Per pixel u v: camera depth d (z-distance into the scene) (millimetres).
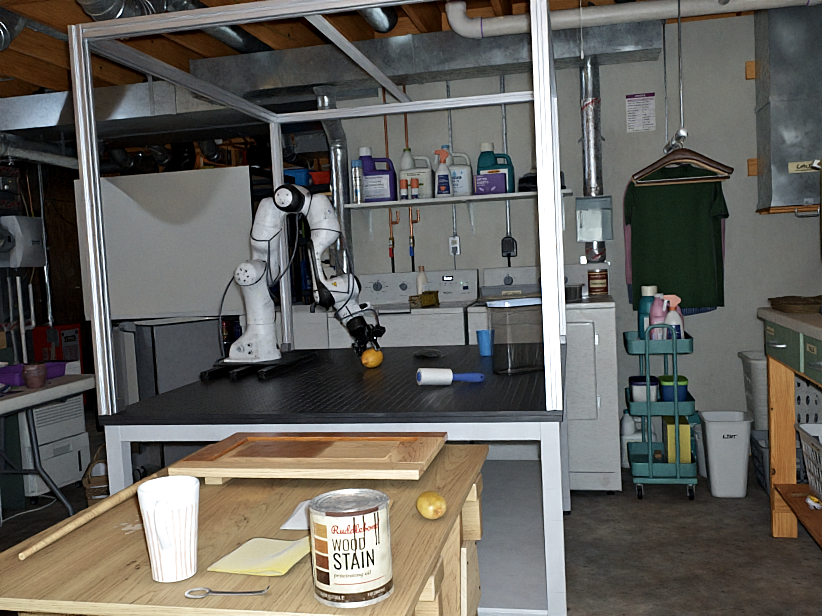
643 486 3810
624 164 4270
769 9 3730
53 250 7665
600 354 3626
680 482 3571
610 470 3657
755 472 3946
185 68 4881
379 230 4593
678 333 3582
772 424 3044
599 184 4171
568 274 4234
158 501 1089
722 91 4136
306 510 1397
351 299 3004
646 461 3870
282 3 2036
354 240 4631
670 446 3606
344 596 1009
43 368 3002
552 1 4391
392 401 2219
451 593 1571
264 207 2982
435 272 4370
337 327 3897
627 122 4248
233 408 2237
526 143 4374
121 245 5625
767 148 3848
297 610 1009
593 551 3024
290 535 1289
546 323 1963
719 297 3893
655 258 3931
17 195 5880
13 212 5833
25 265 5674
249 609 1019
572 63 4039
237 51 4675
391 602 1018
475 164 4444
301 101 4554
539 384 2377
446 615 1566
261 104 4595
